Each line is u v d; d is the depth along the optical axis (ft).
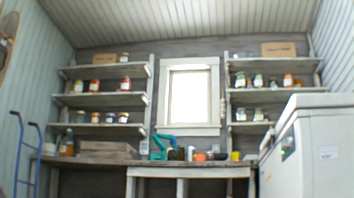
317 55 8.338
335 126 3.090
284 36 9.091
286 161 3.725
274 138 4.634
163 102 8.868
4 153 6.276
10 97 6.668
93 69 8.859
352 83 5.685
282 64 7.984
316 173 2.940
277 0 7.700
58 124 8.152
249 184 6.656
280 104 8.275
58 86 9.148
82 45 10.107
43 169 8.027
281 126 4.056
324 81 7.816
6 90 6.502
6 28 6.256
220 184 7.740
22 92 7.204
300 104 3.272
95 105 9.118
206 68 9.285
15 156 6.732
